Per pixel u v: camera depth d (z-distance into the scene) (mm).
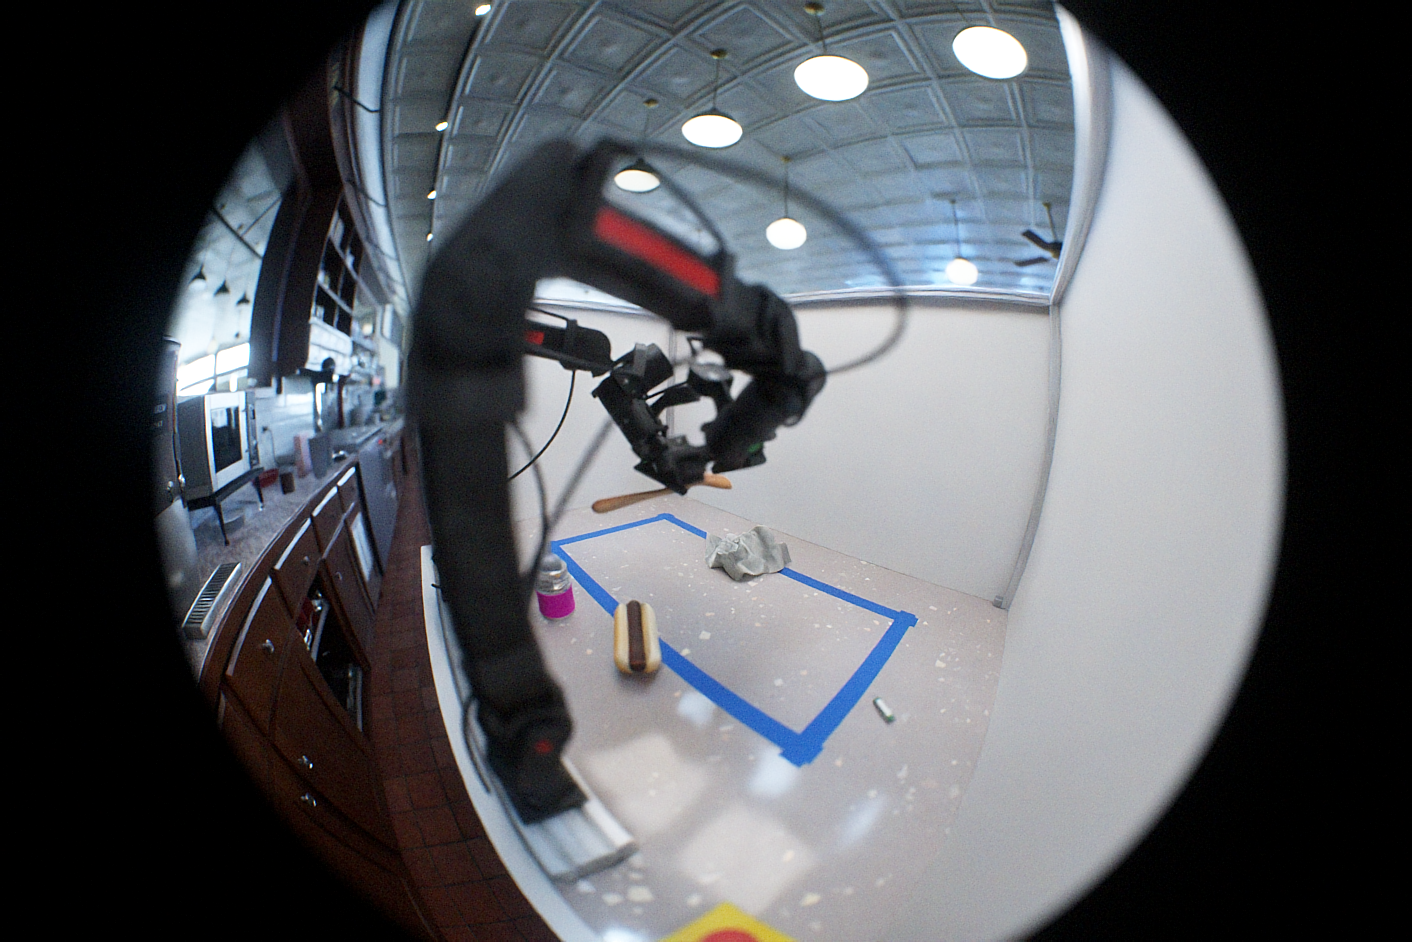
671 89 1573
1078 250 200
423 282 87
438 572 126
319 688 324
